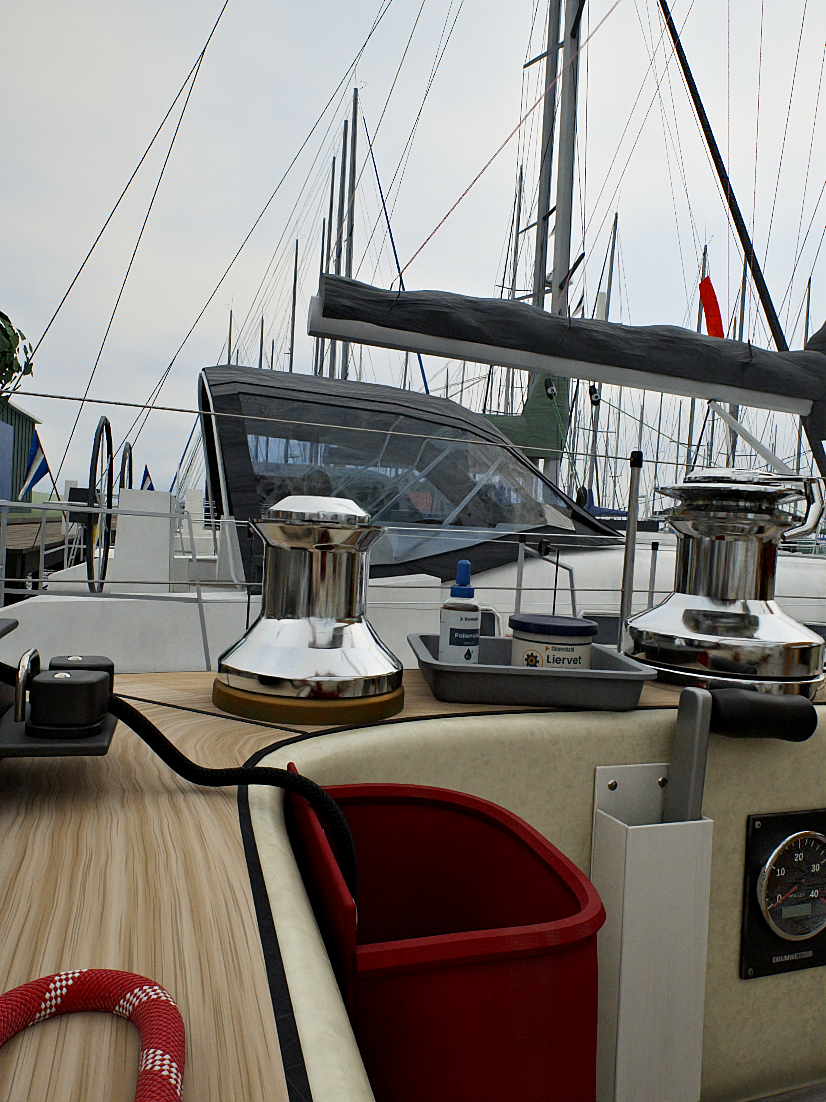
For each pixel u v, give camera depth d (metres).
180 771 0.363
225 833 0.318
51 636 2.965
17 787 0.355
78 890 0.263
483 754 0.536
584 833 0.570
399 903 0.435
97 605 3.026
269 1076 0.181
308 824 0.342
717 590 0.703
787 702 0.591
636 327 5.117
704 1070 0.611
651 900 0.538
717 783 0.610
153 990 0.197
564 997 0.293
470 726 0.537
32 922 0.241
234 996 0.210
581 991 0.299
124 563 3.600
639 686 0.590
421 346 4.695
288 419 5.348
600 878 0.558
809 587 4.353
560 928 0.288
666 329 5.106
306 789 0.351
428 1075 0.273
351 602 0.532
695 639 0.671
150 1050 0.176
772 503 0.705
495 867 0.418
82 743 0.333
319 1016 0.208
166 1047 0.176
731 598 0.699
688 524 0.713
